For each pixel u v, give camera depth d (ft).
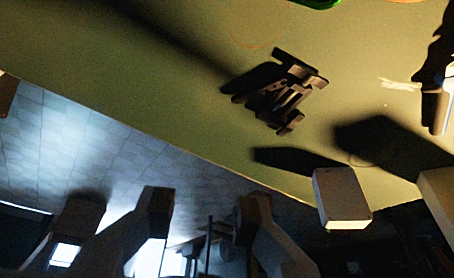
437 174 1.365
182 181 7.316
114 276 0.208
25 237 9.922
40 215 10.616
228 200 8.272
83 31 0.837
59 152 6.403
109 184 7.854
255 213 0.309
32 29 0.841
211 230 9.292
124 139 5.709
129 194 8.424
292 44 0.827
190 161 6.330
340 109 1.061
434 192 1.317
